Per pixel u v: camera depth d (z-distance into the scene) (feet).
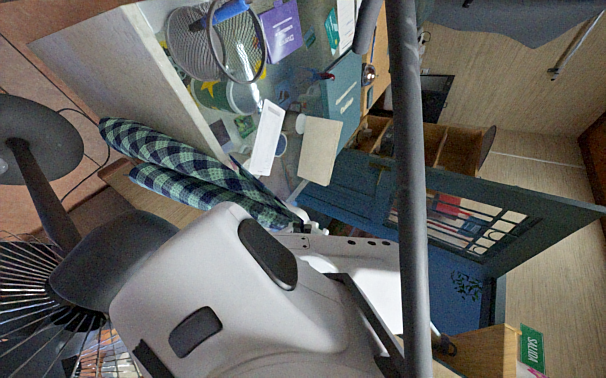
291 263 0.257
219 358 0.208
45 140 2.386
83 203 2.919
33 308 0.719
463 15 6.212
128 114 1.630
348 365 0.188
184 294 0.213
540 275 4.618
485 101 7.845
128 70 1.004
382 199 5.062
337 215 7.203
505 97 7.442
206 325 0.204
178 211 2.089
